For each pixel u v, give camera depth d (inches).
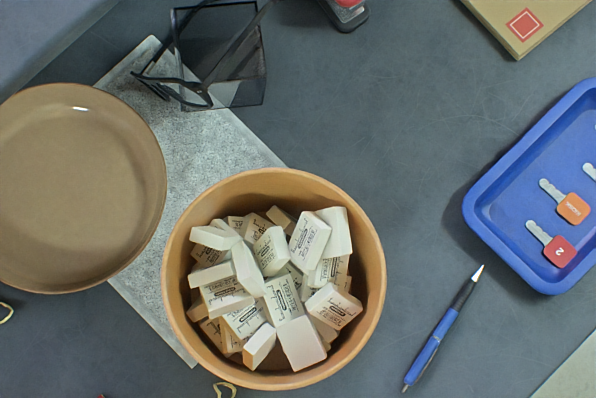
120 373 37.55
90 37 40.22
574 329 37.92
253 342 33.65
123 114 38.46
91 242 38.09
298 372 34.87
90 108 38.98
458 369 37.61
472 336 37.85
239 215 37.69
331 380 37.52
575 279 37.43
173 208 38.65
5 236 38.13
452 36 40.26
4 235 38.14
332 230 33.36
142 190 38.50
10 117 38.66
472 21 40.39
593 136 39.27
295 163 39.19
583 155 39.12
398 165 39.18
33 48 30.36
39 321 37.93
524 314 38.03
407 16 40.42
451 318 37.61
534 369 37.61
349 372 37.58
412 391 37.44
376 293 33.14
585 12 40.47
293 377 33.63
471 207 37.97
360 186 39.01
